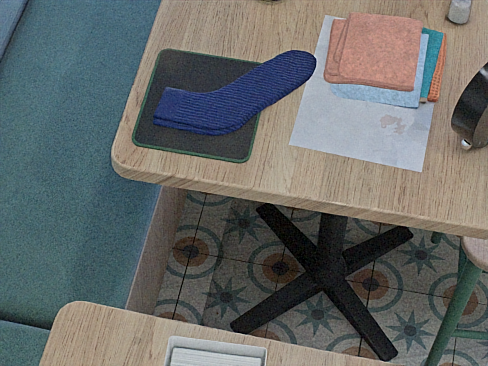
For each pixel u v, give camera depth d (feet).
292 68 6.435
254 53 6.536
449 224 5.900
